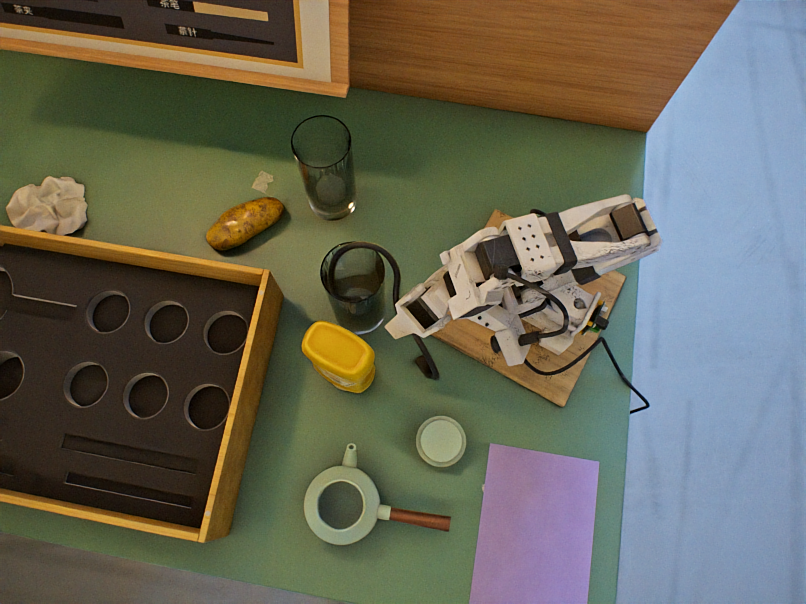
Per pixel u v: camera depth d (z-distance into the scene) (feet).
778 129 5.825
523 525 2.339
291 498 2.369
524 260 1.794
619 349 2.538
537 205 2.724
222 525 2.212
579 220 1.890
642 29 2.248
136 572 4.701
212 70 2.339
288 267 2.641
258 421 2.454
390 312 2.583
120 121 2.848
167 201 2.730
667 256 5.450
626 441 2.431
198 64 2.355
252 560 2.304
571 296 2.314
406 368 2.515
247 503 2.364
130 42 2.329
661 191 5.633
